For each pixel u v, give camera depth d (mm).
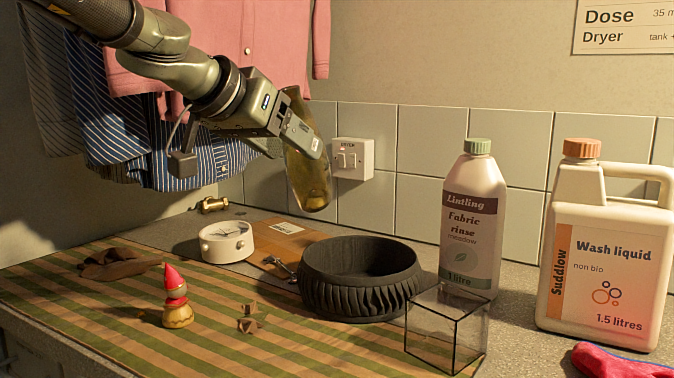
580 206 636
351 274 880
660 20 739
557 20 816
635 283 621
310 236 1063
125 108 741
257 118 505
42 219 973
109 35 394
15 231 934
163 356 637
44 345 707
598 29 786
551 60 834
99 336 684
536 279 861
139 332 694
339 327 705
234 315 740
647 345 631
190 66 464
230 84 490
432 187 1000
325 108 1103
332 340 672
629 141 791
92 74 692
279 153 644
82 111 713
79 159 1019
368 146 1028
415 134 995
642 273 614
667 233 593
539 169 877
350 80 1059
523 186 899
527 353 643
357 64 1041
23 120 919
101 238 1066
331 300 707
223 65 511
